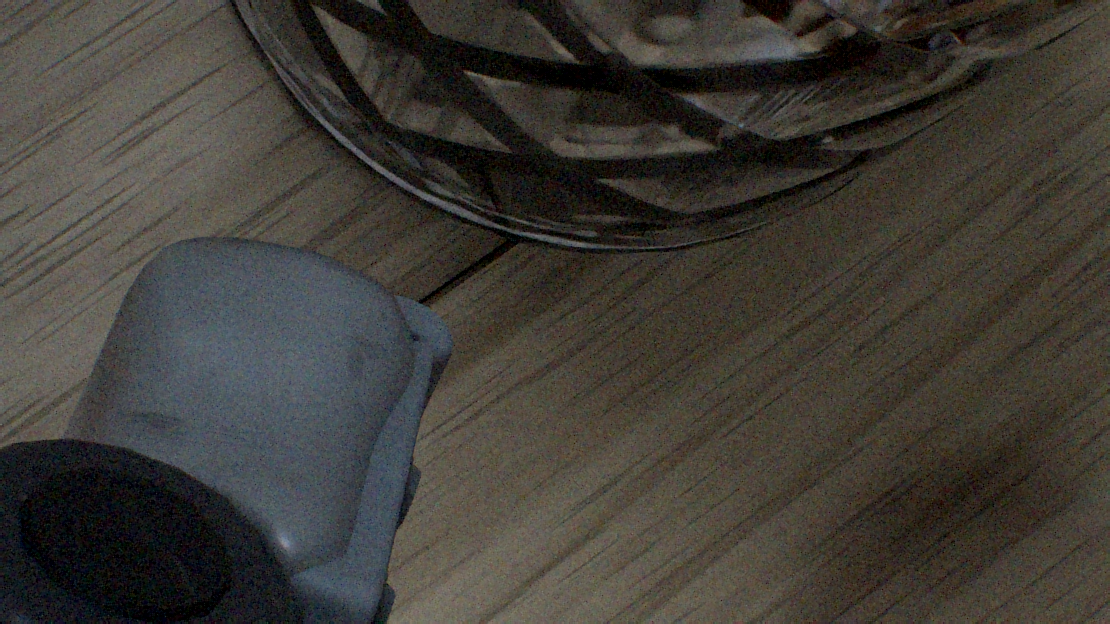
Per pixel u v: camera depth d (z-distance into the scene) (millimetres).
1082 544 320
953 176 324
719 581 313
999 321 322
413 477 110
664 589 312
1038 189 325
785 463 316
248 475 101
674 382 315
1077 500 321
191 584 94
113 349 111
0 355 304
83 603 91
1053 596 319
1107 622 319
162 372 107
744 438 315
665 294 316
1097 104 328
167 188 309
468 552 309
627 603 311
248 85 312
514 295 314
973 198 324
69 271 306
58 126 308
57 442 98
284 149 312
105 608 91
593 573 311
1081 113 327
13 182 307
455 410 311
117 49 310
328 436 105
